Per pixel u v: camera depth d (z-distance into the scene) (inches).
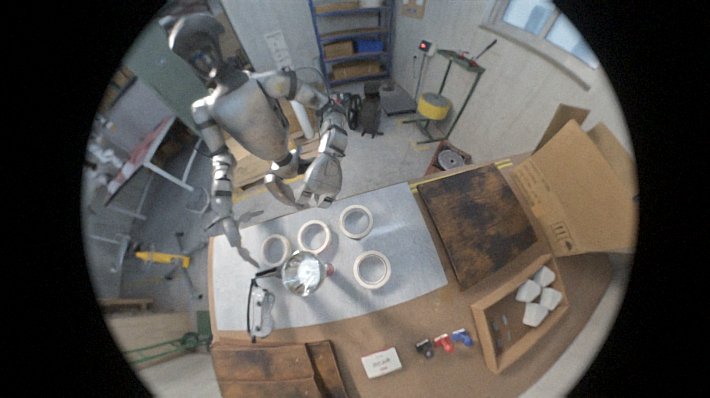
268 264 15.19
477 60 31.72
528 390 6.80
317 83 95.08
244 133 14.77
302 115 48.85
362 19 61.79
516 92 25.64
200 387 14.98
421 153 60.51
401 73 77.77
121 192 51.91
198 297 38.35
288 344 11.92
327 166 11.56
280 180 27.45
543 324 9.47
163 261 34.32
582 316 8.46
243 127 13.88
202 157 74.54
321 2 48.20
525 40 17.05
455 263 13.78
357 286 14.85
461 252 14.16
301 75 87.94
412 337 12.33
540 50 15.32
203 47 6.48
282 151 20.08
